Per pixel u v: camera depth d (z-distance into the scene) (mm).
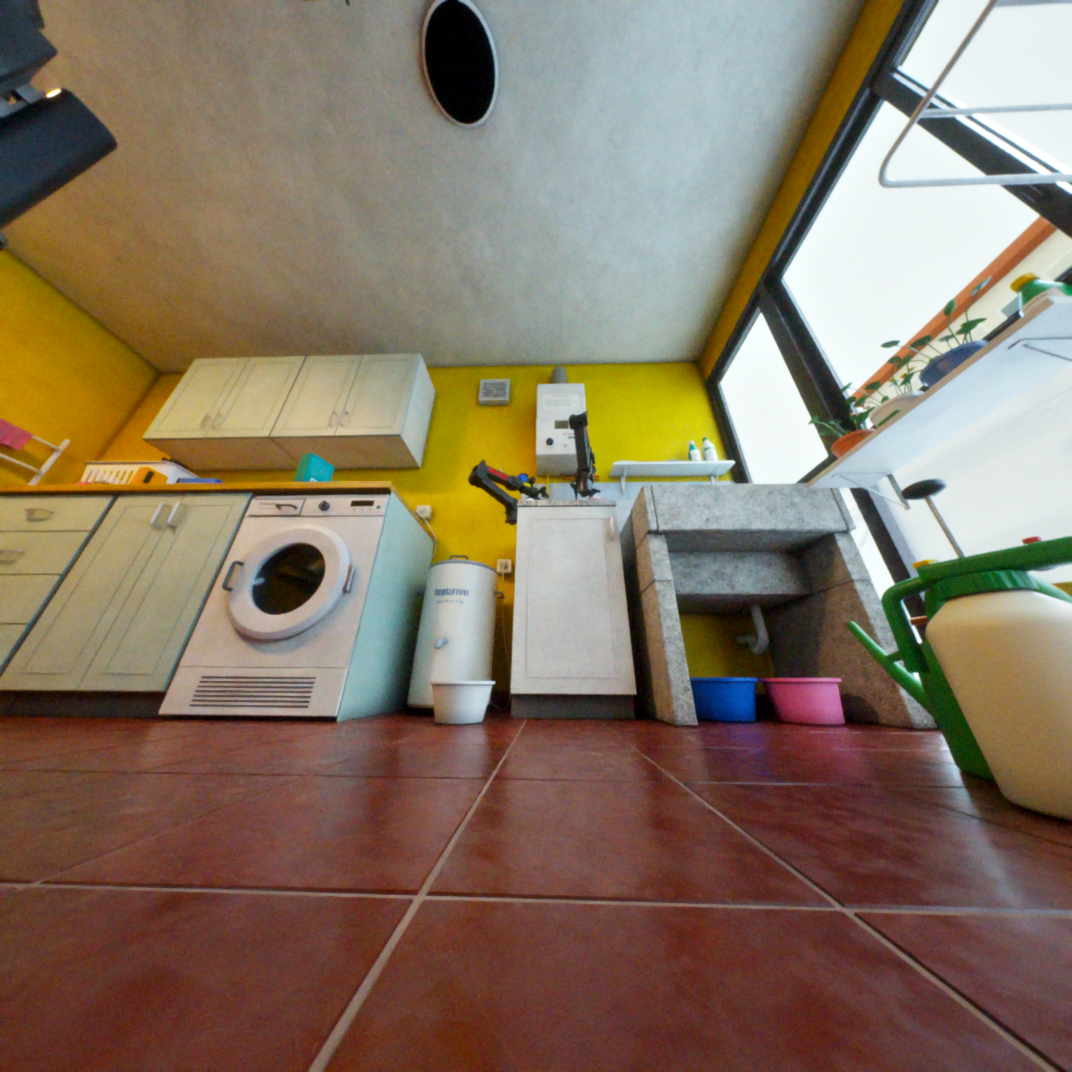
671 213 1705
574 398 2051
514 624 1229
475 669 1264
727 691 1087
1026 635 338
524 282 2004
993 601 371
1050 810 311
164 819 293
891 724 996
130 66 1308
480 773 449
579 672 1151
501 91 1356
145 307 2156
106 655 1093
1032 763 322
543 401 2048
